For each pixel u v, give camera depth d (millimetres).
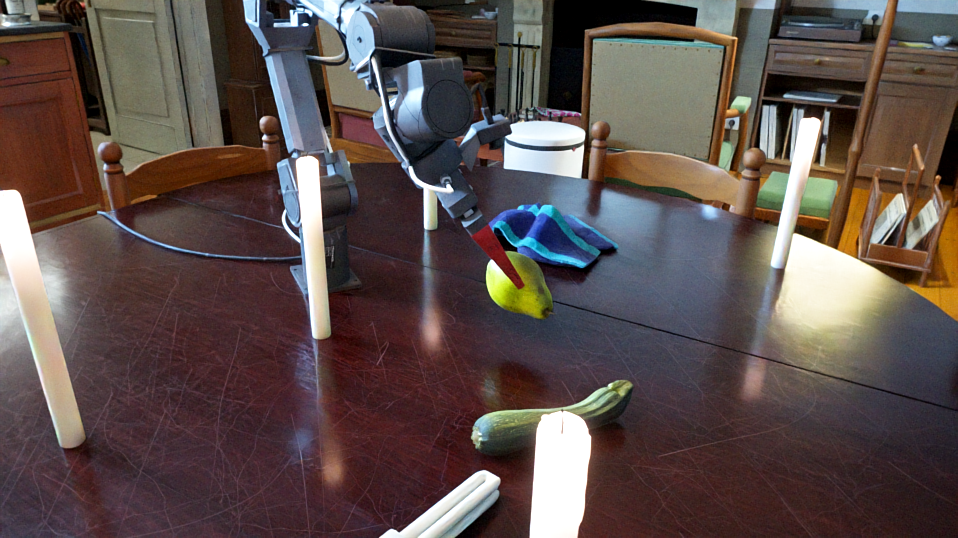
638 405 714
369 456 635
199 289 948
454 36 5019
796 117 4053
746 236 1163
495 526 558
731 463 632
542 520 311
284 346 812
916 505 585
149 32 4100
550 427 304
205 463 622
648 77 2594
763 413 704
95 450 636
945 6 3823
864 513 576
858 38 3748
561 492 300
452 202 695
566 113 3656
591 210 1273
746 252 1098
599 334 849
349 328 854
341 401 713
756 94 4085
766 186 3112
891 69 3692
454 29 5000
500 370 771
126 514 563
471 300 929
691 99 2566
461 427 676
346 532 550
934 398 732
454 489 597
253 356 791
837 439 666
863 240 2938
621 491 597
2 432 657
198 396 717
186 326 853
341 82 3434
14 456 626
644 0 4645
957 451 652
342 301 921
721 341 838
